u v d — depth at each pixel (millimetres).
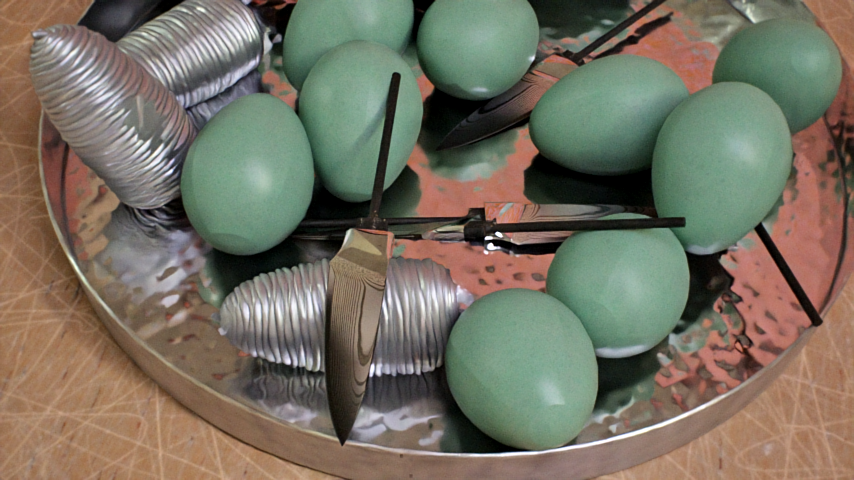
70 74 447
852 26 614
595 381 402
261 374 455
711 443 445
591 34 598
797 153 545
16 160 530
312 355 430
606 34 585
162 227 503
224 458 433
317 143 487
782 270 458
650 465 437
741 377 461
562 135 502
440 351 431
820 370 469
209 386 450
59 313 475
